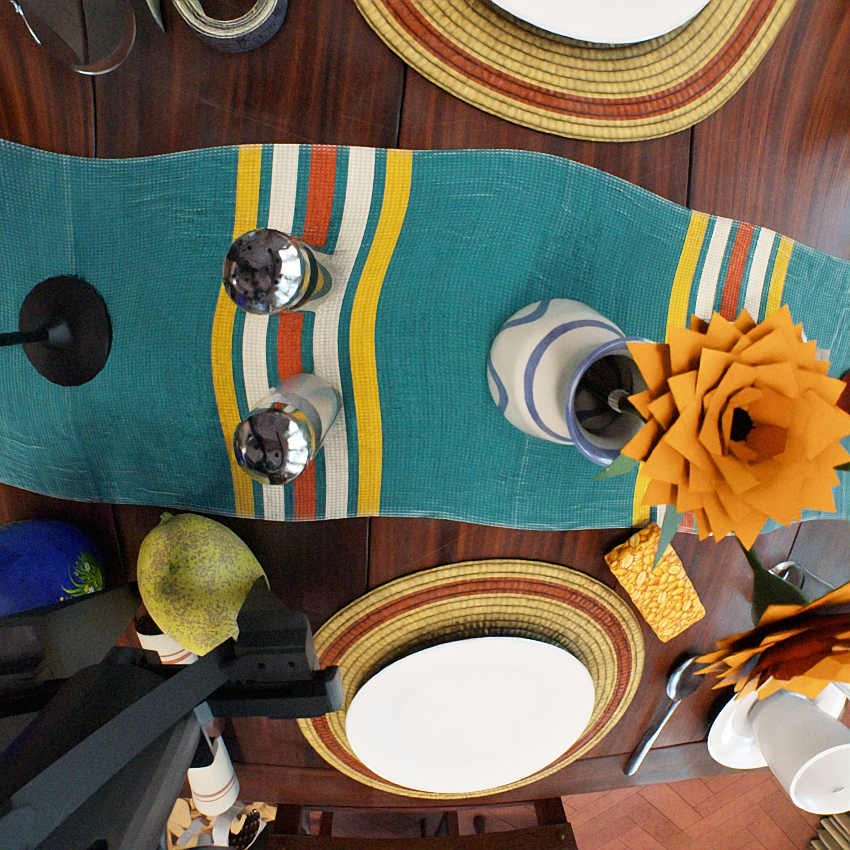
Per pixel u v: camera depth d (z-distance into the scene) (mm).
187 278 229
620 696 337
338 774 343
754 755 377
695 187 238
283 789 346
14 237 212
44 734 107
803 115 230
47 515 259
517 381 192
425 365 254
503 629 302
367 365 251
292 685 158
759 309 260
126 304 229
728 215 244
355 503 271
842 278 259
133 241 220
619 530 294
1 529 210
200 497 262
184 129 208
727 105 225
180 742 127
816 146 235
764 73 221
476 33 204
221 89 204
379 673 283
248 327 240
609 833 1633
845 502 311
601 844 1653
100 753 101
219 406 250
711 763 393
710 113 223
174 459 255
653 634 325
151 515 264
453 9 199
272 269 152
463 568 286
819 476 63
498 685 309
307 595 287
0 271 216
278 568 281
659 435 74
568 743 324
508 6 186
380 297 242
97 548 266
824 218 248
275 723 320
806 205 245
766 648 69
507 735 328
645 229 242
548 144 227
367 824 1467
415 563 287
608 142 228
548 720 322
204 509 265
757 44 213
